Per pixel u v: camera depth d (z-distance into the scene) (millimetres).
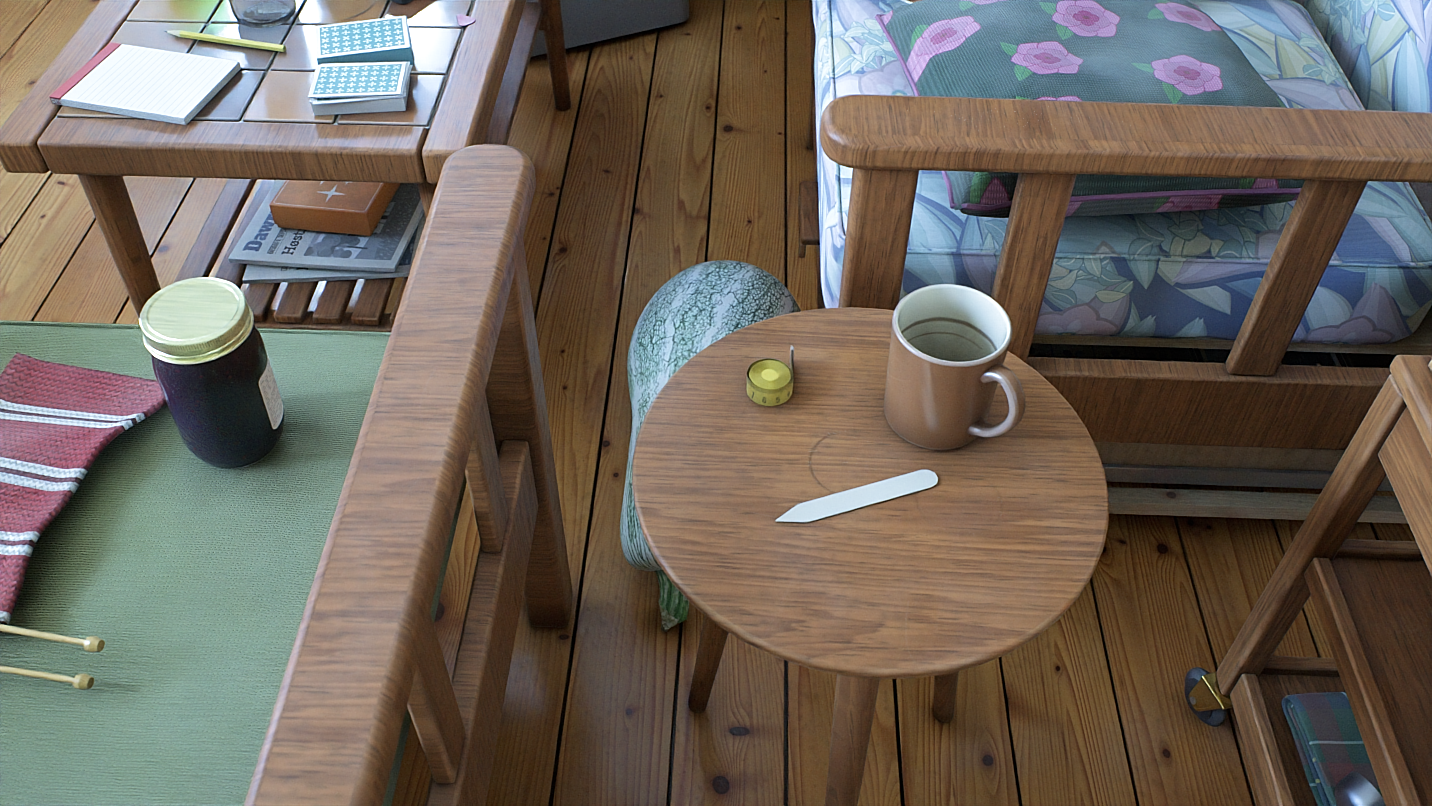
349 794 574
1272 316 1063
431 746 811
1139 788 1179
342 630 636
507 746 1208
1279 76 1281
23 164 1165
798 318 948
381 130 1159
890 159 928
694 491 828
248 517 898
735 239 1757
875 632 751
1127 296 1120
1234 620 1312
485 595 962
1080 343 1196
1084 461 848
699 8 2214
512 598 1023
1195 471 1300
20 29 2160
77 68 1234
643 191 1835
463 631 940
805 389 895
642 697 1247
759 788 1179
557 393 1544
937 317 857
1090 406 1150
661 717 1231
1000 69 1080
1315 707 1086
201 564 871
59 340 1034
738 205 1812
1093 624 1308
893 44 1221
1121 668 1271
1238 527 1399
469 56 1251
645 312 1410
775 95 2017
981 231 1108
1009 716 1233
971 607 764
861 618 758
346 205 1420
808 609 763
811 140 1892
